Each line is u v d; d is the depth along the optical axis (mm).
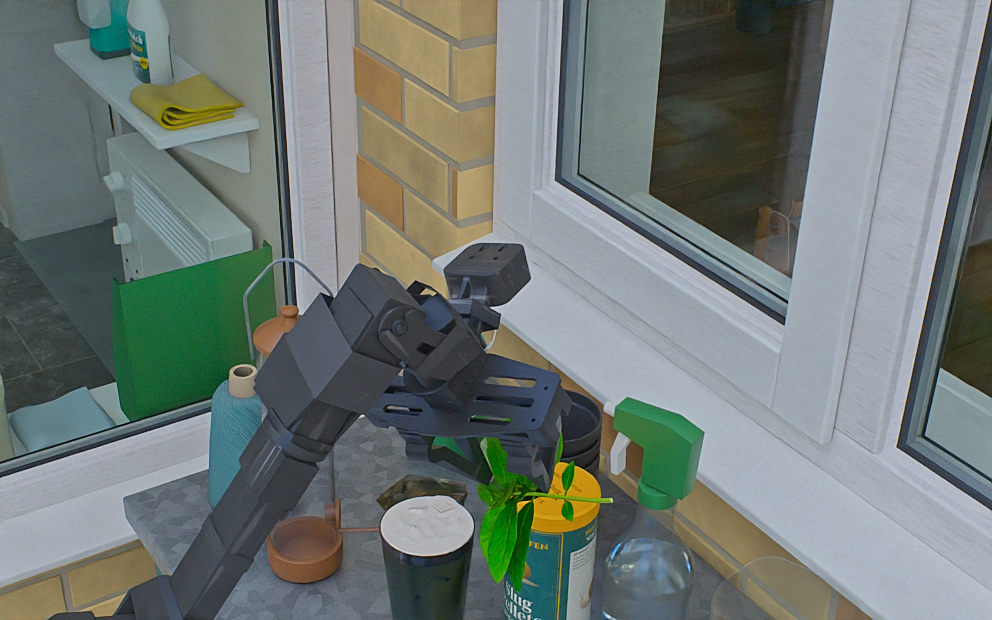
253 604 1333
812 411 1259
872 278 1172
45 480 1888
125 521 1908
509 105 1555
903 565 1190
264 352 1226
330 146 1902
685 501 1415
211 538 878
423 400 925
